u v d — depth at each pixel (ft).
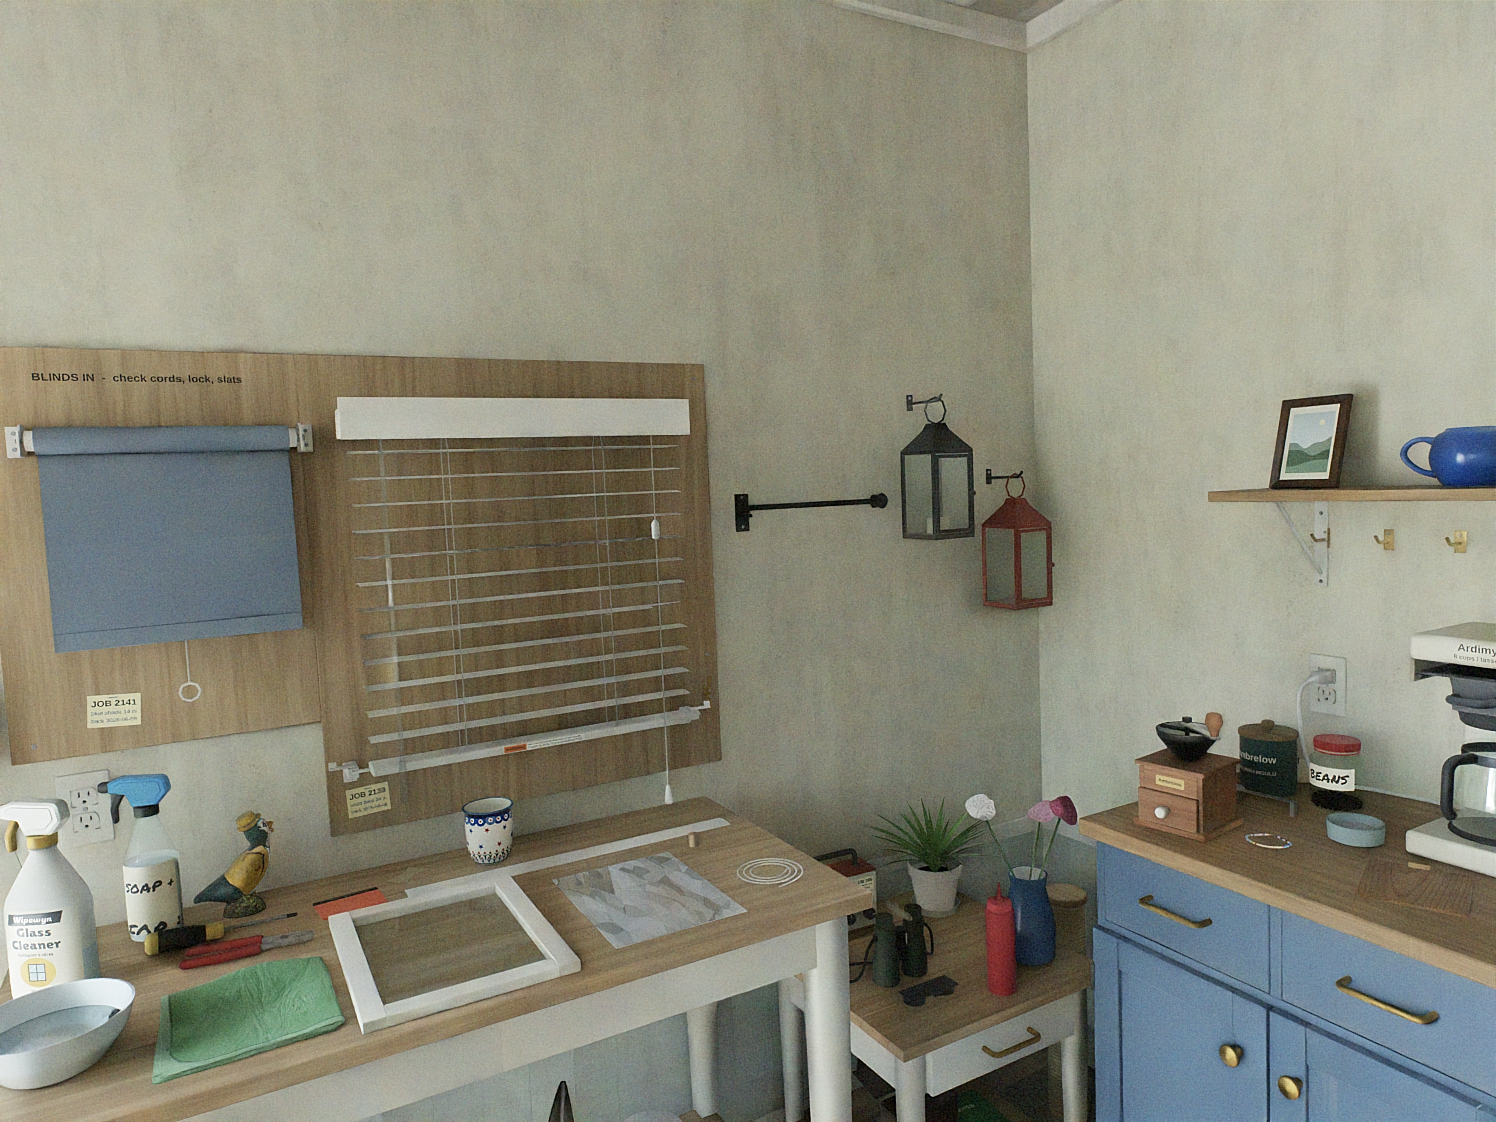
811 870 5.408
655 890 5.221
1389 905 4.410
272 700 5.401
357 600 5.595
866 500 7.173
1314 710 6.266
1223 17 6.479
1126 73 7.162
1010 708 8.202
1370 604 5.934
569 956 4.420
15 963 4.237
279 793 5.481
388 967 4.497
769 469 6.951
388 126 5.609
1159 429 7.139
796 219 6.971
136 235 5.037
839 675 7.327
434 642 5.817
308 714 5.495
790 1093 6.801
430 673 5.813
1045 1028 6.050
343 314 5.536
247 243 5.285
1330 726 6.202
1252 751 5.937
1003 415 8.020
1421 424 5.615
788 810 7.156
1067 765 8.154
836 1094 5.170
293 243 5.395
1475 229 5.311
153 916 4.848
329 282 5.493
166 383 5.091
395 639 5.707
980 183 7.793
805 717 7.194
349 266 5.540
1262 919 4.828
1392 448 5.760
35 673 4.871
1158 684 7.309
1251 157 6.381
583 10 6.142
